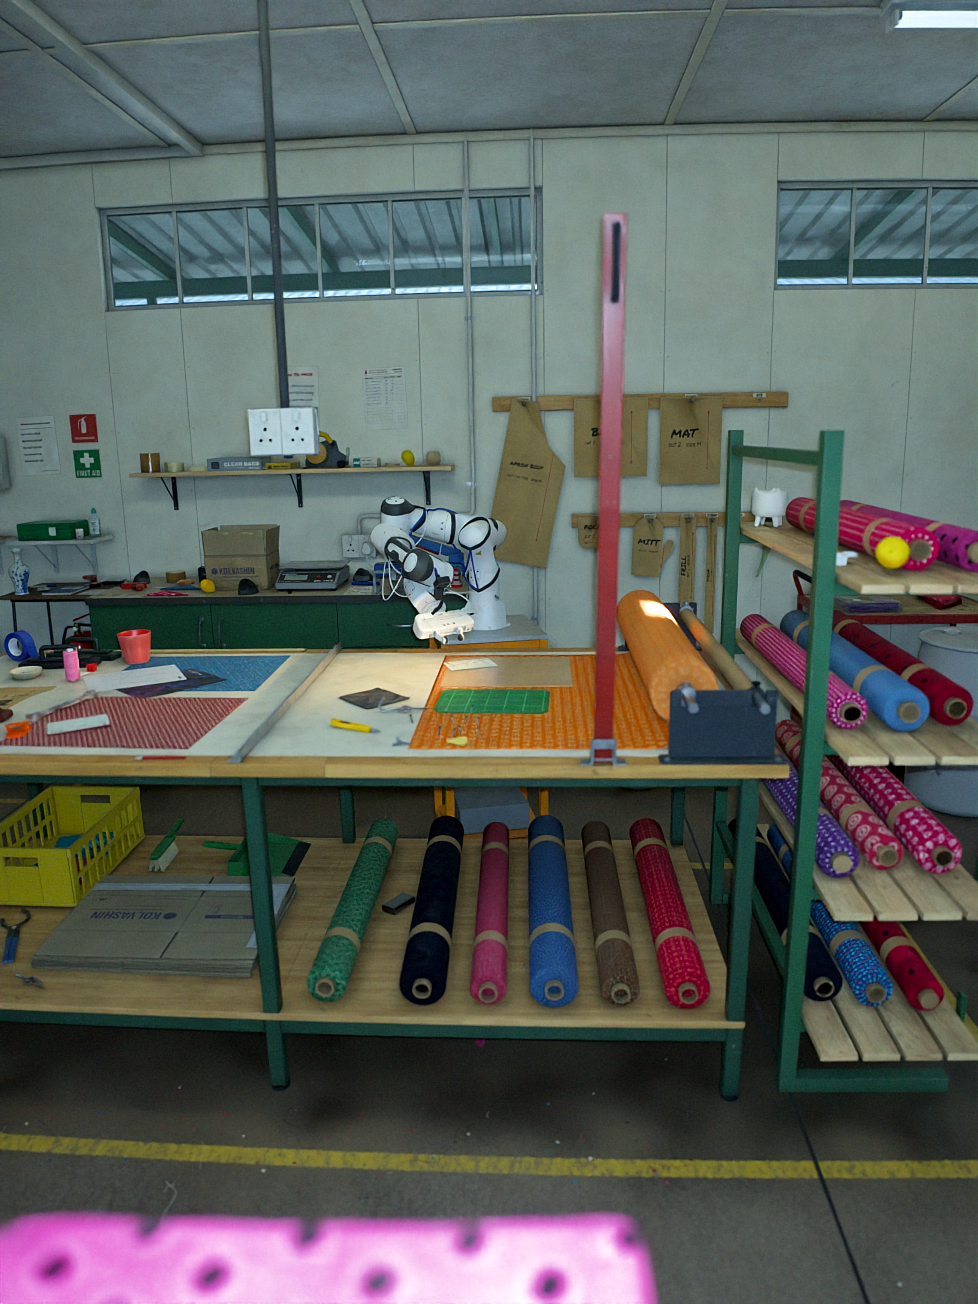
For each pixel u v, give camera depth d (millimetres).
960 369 4303
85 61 3119
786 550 2323
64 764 2036
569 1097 2223
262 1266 505
